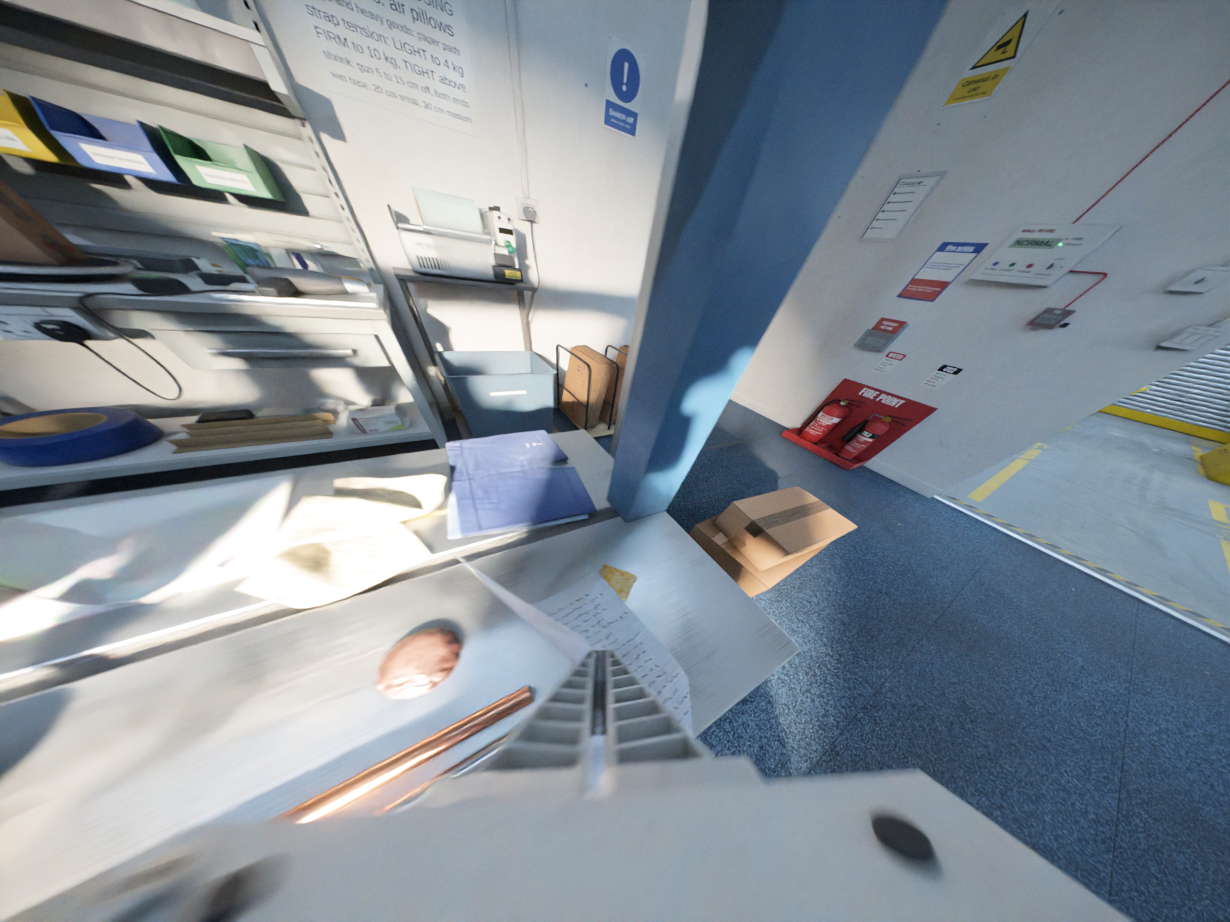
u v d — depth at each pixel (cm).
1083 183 112.7
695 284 16.5
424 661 22.5
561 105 107.6
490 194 117.6
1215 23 88.5
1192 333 103.7
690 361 19.6
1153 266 107.3
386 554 30.1
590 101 109.9
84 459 95.6
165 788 16.8
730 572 91.5
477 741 20.0
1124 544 170.6
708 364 20.7
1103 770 79.2
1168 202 101.7
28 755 17.1
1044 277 122.9
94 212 83.4
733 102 11.9
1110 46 101.1
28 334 60.5
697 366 20.3
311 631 24.1
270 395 137.7
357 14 79.4
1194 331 103.7
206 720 19.2
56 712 18.6
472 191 114.8
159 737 18.3
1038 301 129.4
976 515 174.8
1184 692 100.6
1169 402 432.5
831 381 209.7
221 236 82.9
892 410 182.5
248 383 130.8
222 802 16.6
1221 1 87.1
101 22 56.2
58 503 30.4
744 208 13.2
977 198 133.6
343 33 80.6
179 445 106.7
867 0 9.7
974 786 73.0
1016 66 115.9
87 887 14.1
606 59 103.7
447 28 86.5
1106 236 109.6
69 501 30.8
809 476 186.7
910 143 144.3
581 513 38.3
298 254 91.5
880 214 160.7
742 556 88.4
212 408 132.1
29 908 13.6
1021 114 118.4
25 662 20.3
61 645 21.3
